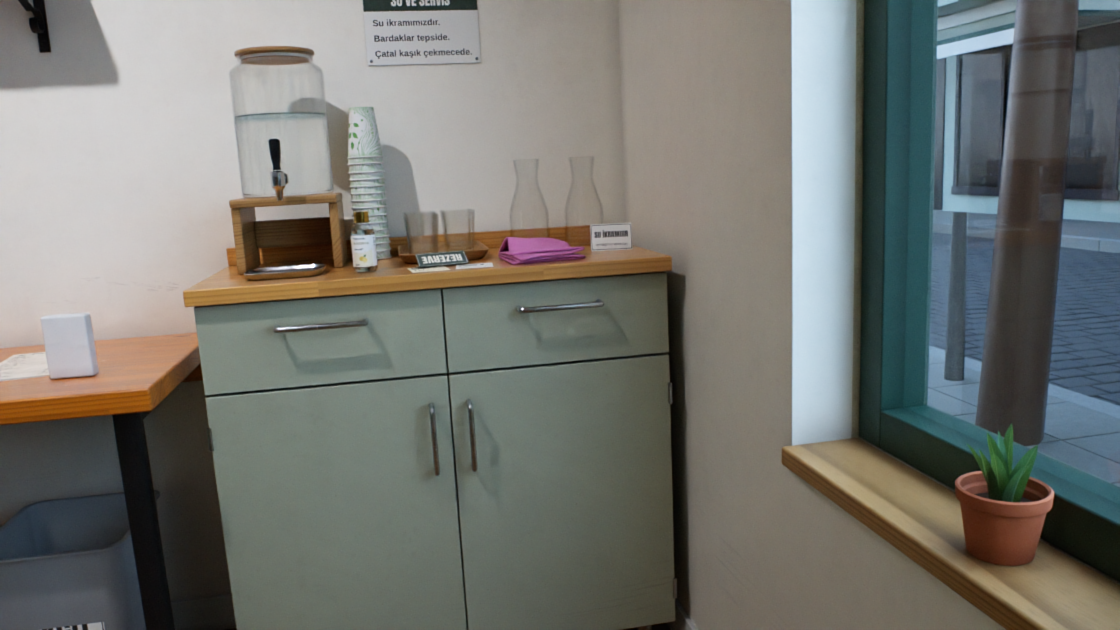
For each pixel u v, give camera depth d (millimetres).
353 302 1558
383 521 1639
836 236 1231
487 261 1715
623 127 2043
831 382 1269
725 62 1401
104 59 1793
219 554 2022
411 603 1679
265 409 1557
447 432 1635
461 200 1999
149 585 1497
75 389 1417
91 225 1843
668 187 1748
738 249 1415
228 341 1524
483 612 1714
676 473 1854
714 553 1653
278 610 1626
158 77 1821
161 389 1473
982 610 830
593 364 1673
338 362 1571
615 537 1746
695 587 1787
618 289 1658
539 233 2028
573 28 1985
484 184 2004
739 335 1441
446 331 1603
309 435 1582
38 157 1798
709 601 1705
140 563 1487
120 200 1847
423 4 1905
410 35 1910
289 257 1920
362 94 1914
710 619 1707
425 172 1971
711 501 1646
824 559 1199
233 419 1548
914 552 941
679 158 1666
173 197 1868
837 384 1272
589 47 2000
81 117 1803
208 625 2034
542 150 2018
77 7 1765
